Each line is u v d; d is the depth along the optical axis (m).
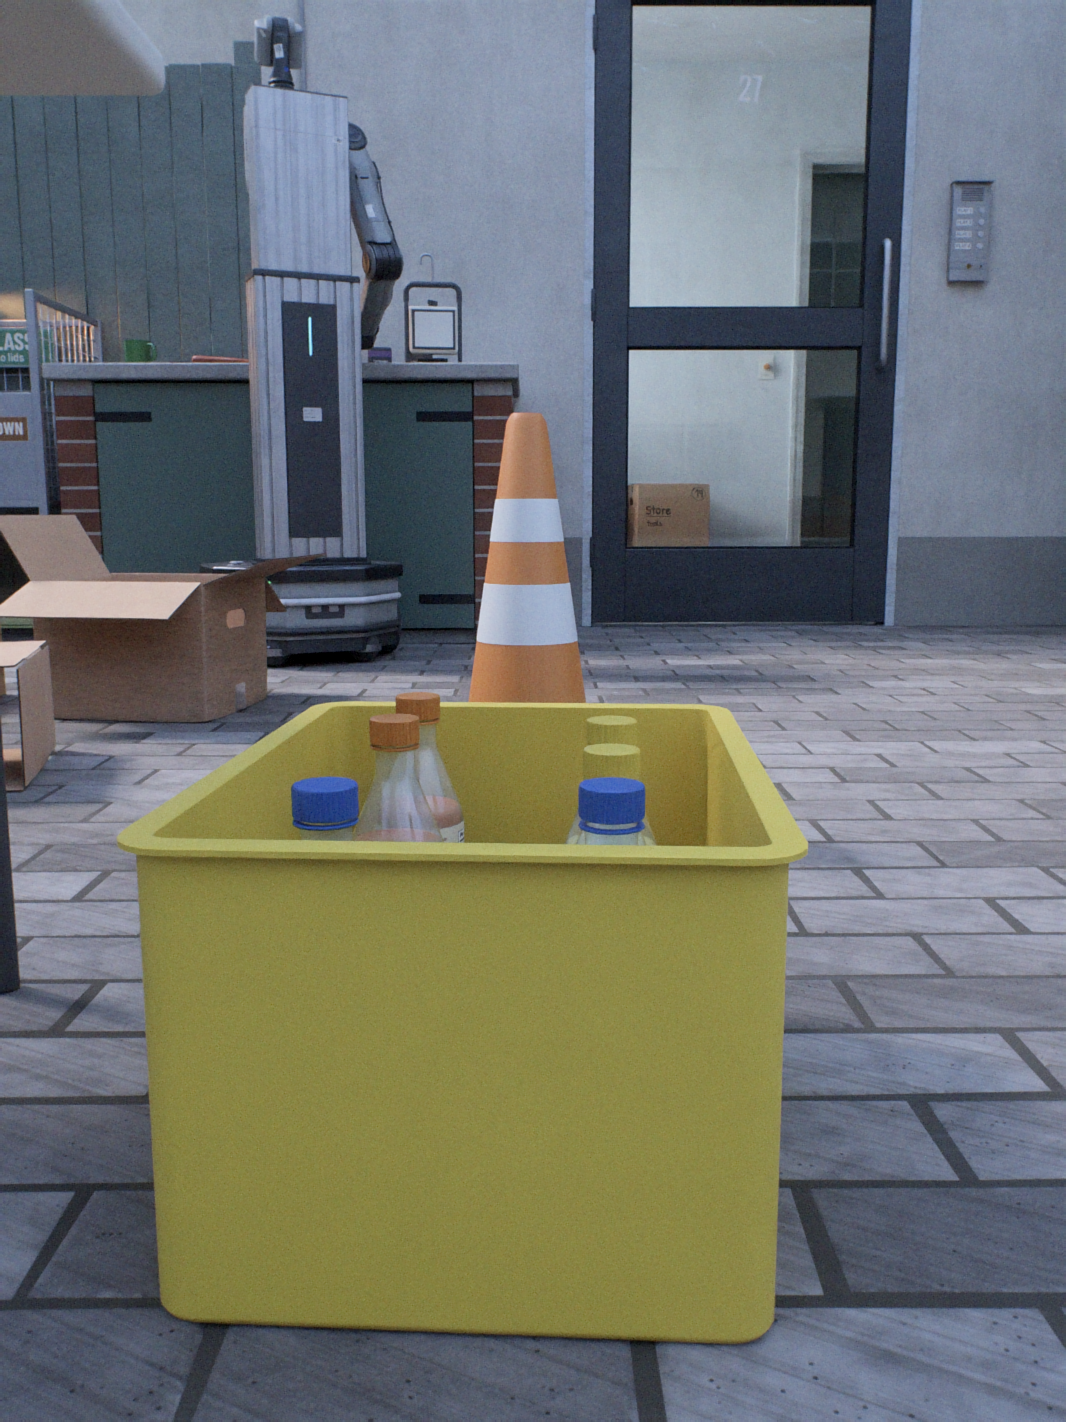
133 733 2.138
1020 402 3.996
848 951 1.076
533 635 1.421
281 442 2.987
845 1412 0.525
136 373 3.392
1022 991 0.984
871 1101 0.802
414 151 3.857
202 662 2.212
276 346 2.949
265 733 2.141
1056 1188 0.699
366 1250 0.567
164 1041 0.557
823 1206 0.681
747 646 3.483
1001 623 4.110
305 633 2.995
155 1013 0.557
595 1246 0.559
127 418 3.440
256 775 0.723
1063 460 4.027
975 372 3.980
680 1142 0.548
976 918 1.162
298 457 3.007
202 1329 0.579
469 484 3.479
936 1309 0.593
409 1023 0.547
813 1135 0.757
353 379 3.042
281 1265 0.571
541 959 0.539
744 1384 0.541
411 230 3.896
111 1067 0.853
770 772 1.809
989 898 1.224
